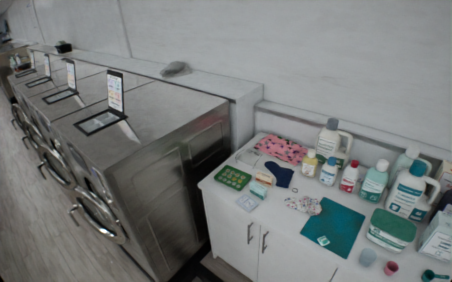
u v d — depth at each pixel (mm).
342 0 1148
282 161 1457
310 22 1311
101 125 1336
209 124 1420
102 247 2071
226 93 1592
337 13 1196
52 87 2006
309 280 1110
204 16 1778
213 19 1738
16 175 3020
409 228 856
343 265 875
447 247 769
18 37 7304
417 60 1050
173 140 1220
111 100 1410
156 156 1161
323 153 1356
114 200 1068
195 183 1492
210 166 1571
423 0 911
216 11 1687
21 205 2524
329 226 1035
